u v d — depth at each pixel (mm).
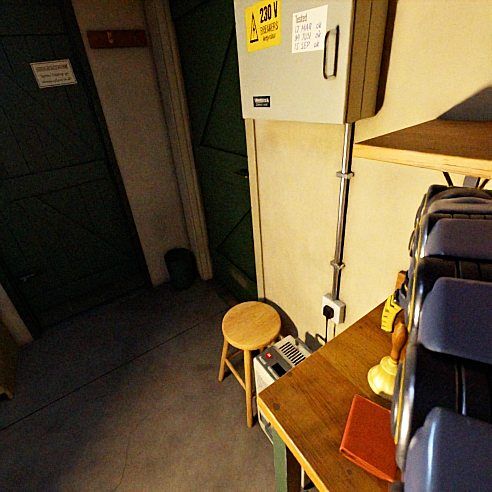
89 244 2094
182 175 2058
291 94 763
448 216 183
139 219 2176
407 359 119
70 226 1982
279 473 714
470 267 139
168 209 2280
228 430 1378
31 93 1646
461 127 506
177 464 1275
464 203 204
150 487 1211
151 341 1924
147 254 2313
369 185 790
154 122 1996
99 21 1643
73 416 1521
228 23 1218
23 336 2002
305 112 742
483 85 524
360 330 708
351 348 666
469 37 519
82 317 2205
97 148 1927
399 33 612
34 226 1880
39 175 1784
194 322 2037
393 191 736
